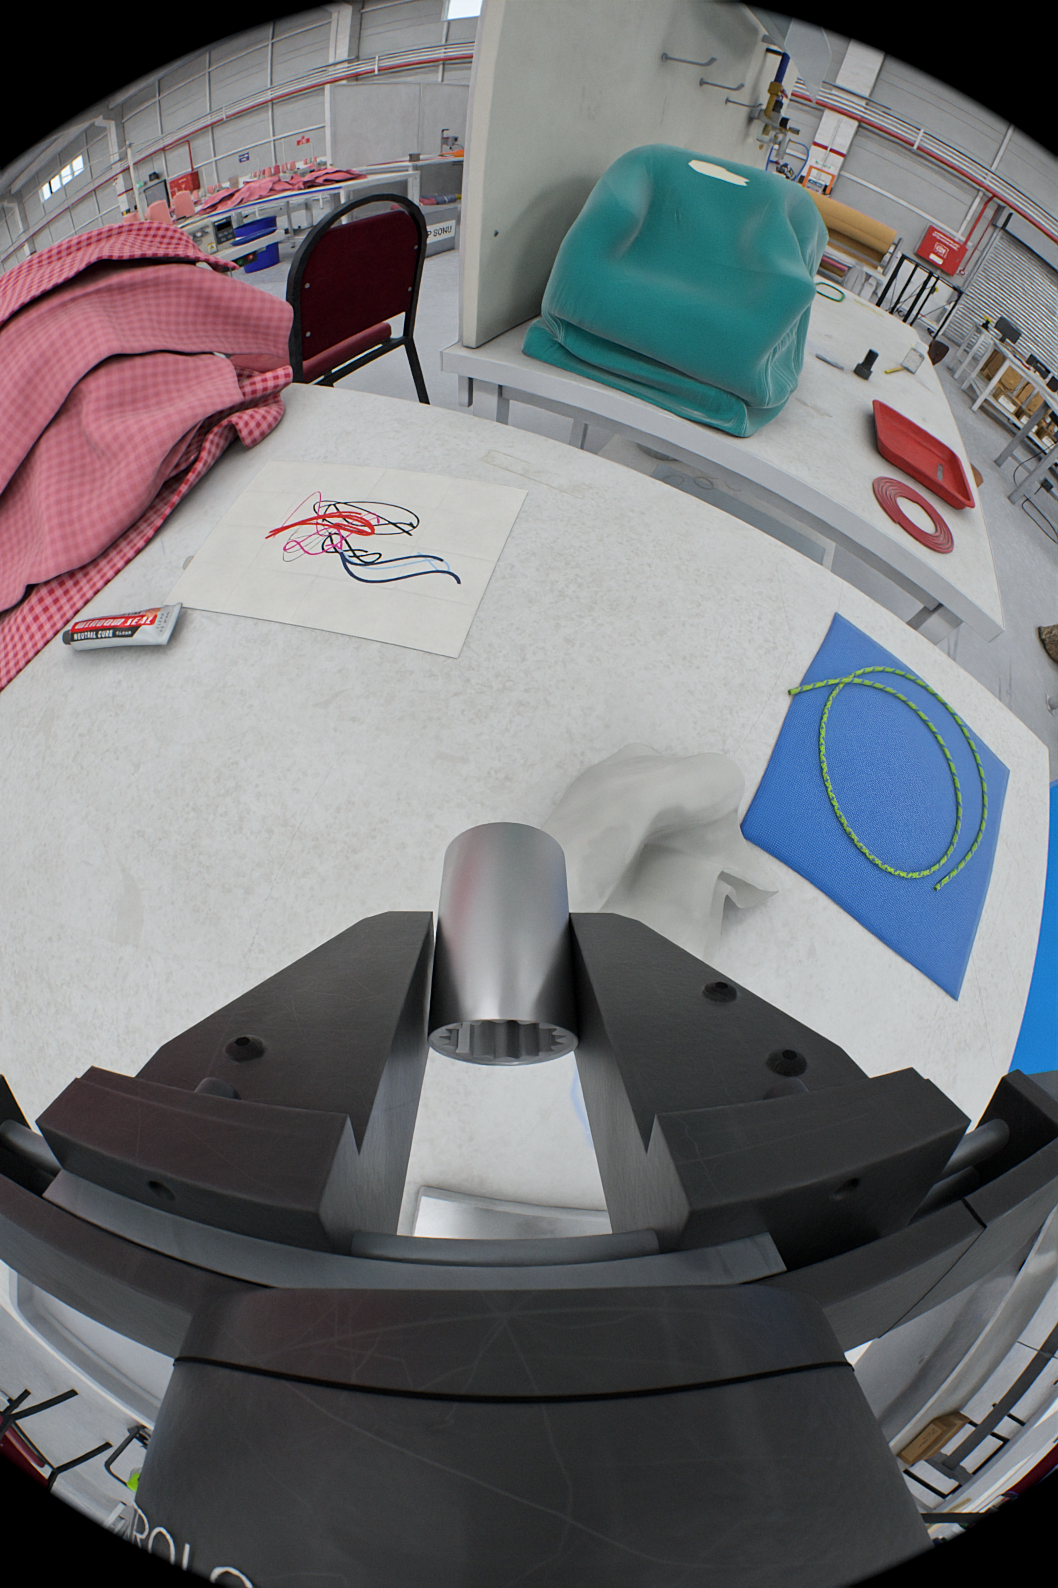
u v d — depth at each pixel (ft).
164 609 0.942
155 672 0.943
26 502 0.852
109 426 0.792
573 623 1.056
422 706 0.972
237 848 0.863
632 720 1.004
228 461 1.148
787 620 1.127
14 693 0.891
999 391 7.663
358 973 0.279
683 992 0.269
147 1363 0.450
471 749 0.957
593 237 0.869
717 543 1.177
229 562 1.035
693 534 1.176
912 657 1.157
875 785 1.023
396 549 1.074
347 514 1.098
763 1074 0.195
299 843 0.879
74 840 0.823
